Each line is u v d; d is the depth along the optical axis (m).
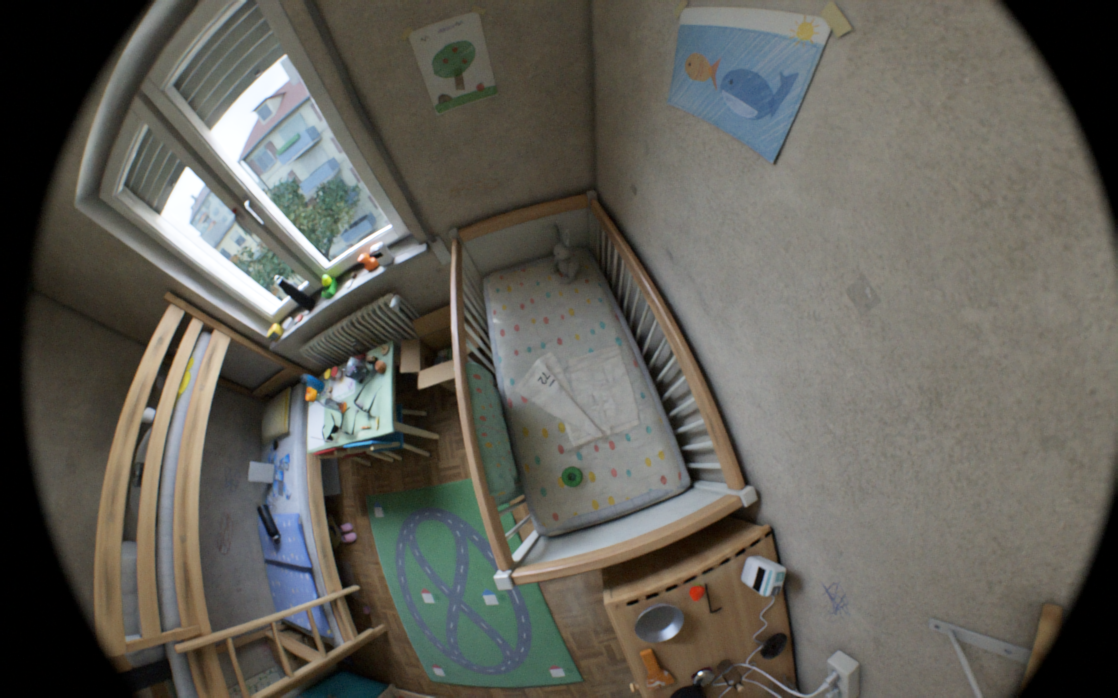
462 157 0.636
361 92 0.272
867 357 0.168
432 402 1.497
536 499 0.722
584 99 0.553
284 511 0.725
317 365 1.197
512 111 0.541
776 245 0.274
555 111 0.579
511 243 1.035
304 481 0.871
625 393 0.850
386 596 0.899
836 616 0.137
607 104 0.510
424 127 0.479
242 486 0.621
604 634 0.851
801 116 0.124
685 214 0.468
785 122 0.148
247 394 0.891
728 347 0.487
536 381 0.890
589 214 0.999
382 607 0.850
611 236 0.860
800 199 0.197
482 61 0.351
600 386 0.869
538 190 0.874
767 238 0.286
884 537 0.112
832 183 0.141
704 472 0.741
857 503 0.175
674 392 0.860
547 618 0.909
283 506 0.739
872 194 0.100
